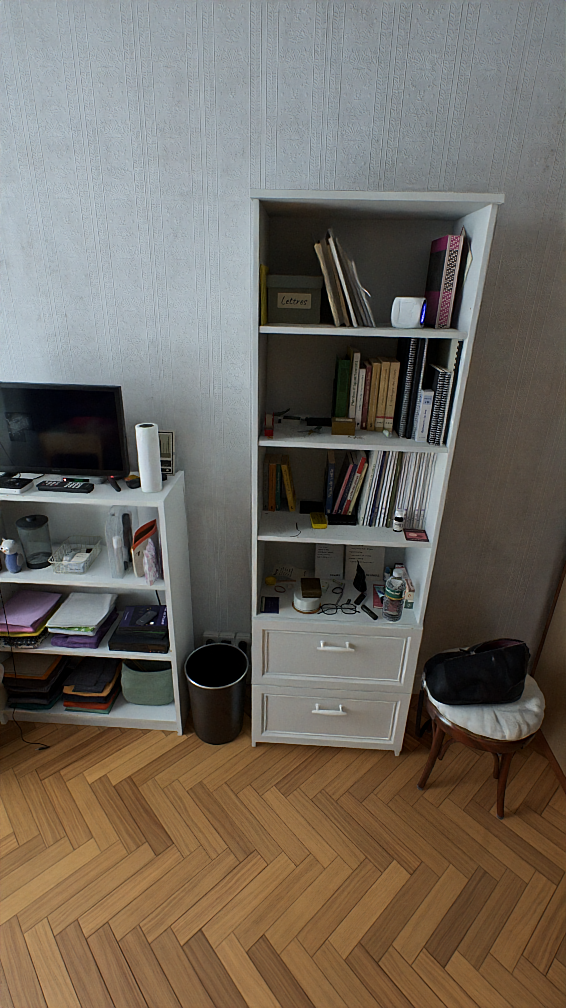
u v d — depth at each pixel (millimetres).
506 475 1790
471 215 1296
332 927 1401
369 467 1590
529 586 1976
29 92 1399
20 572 1757
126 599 2058
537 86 1332
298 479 1811
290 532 1582
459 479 1806
